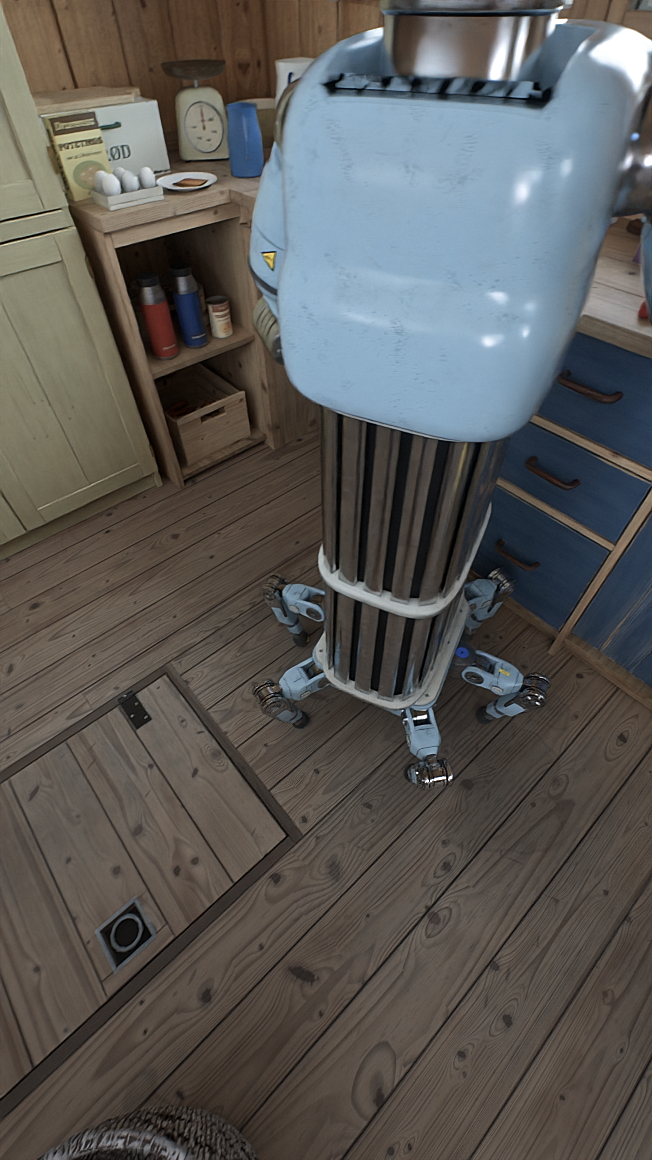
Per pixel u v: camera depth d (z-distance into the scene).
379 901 1.073
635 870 1.104
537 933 1.034
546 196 0.364
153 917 1.059
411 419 0.519
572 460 1.075
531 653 1.456
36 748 1.293
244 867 1.116
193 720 1.337
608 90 0.345
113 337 1.620
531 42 0.358
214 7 1.573
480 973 0.994
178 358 1.651
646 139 0.473
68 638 1.507
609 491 1.047
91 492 1.741
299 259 0.474
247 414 1.986
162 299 1.517
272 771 1.249
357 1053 0.922
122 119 1.380
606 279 0.969
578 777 1.232
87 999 0.975
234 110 1.366
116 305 1.458
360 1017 0.954
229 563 1.691
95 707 1.364
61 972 1.002
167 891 1.089
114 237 1.300
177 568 1.679
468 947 1.020
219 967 1.004
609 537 1.104
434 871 1.107
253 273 0.742
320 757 1.270
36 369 1.409
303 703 1.364
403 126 0.371
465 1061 0.914
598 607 1.228
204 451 1.952
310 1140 0.854
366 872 1.107
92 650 1.479
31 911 1.068
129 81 1.547
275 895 1.082
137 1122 0.624
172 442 1.945
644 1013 0.953
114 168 1.432
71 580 1.651
